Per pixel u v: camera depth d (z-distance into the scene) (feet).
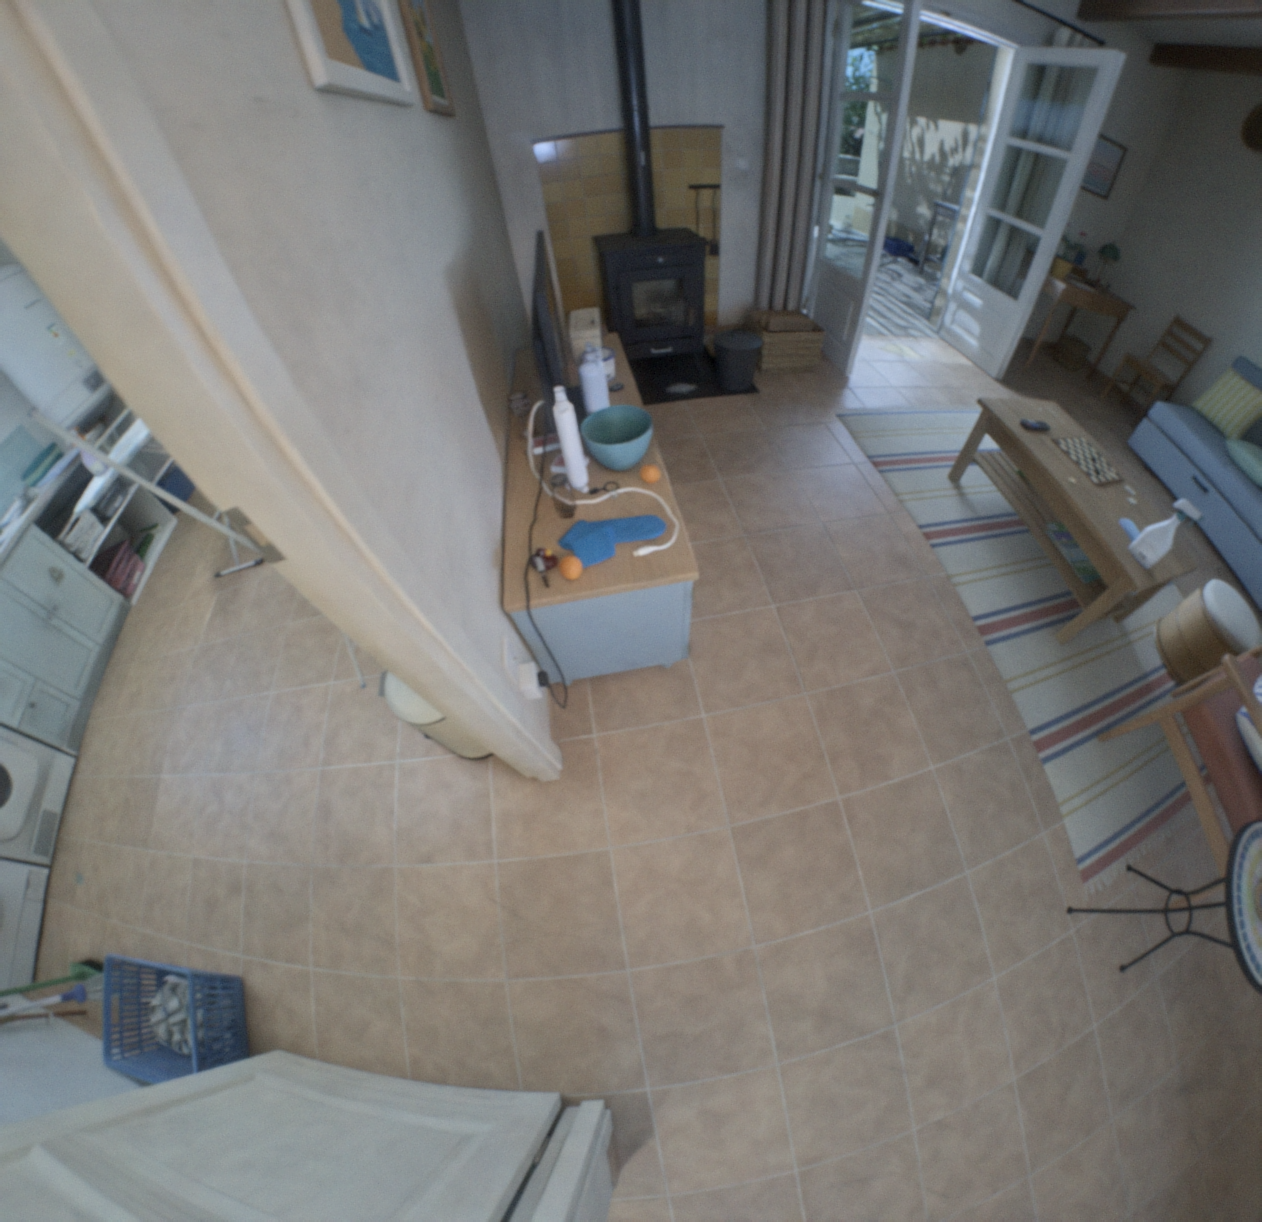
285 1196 0.862
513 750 3.083
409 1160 1.418
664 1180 2.000
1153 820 2.800
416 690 2.203
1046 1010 2.202
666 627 3.696
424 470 2.033
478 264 3.673
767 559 5.192
